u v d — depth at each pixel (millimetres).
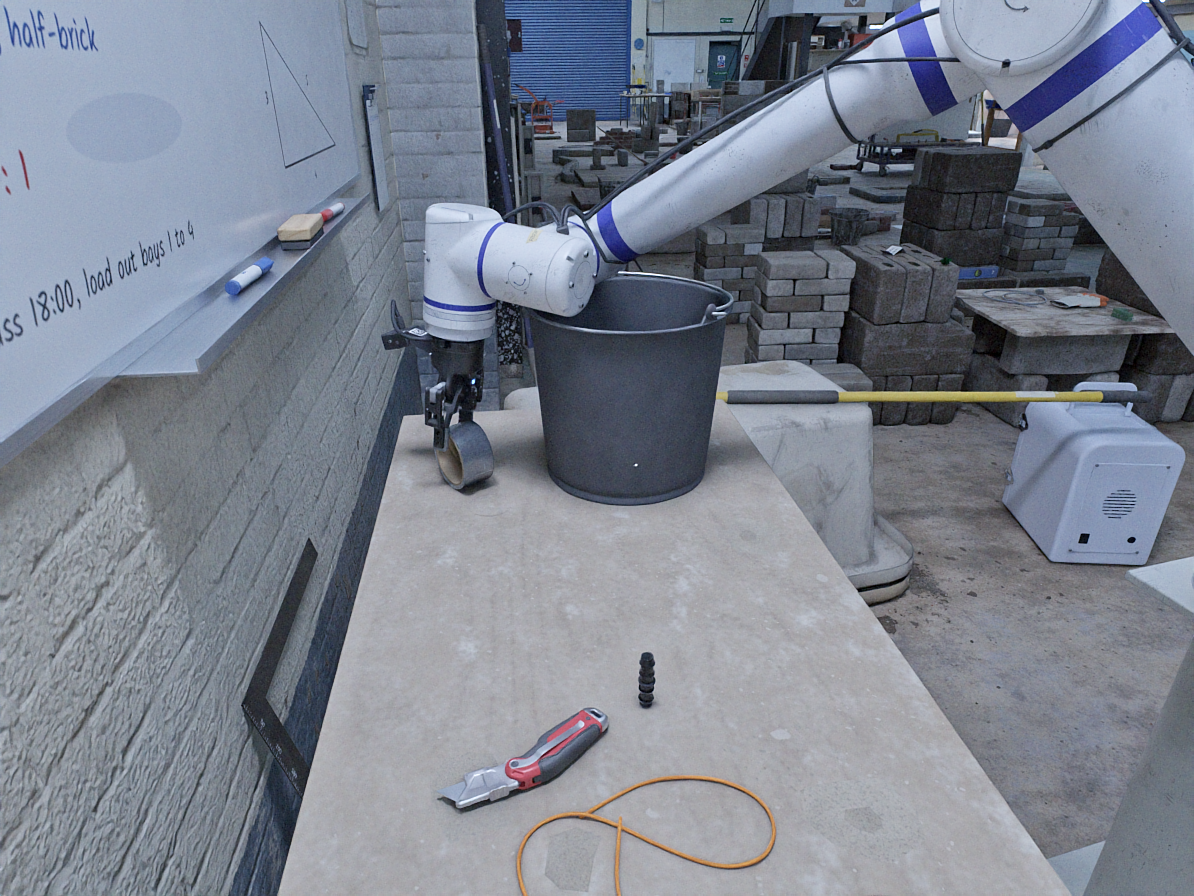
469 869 603
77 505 649
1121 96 612
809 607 890
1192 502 2556
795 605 894
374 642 843
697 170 941
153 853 745
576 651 827
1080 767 1598
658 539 1023
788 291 2961
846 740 714
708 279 4251
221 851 905
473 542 1021
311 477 1390
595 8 20975
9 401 549
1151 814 1058
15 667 560
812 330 3026
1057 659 1888
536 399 2064
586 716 719
